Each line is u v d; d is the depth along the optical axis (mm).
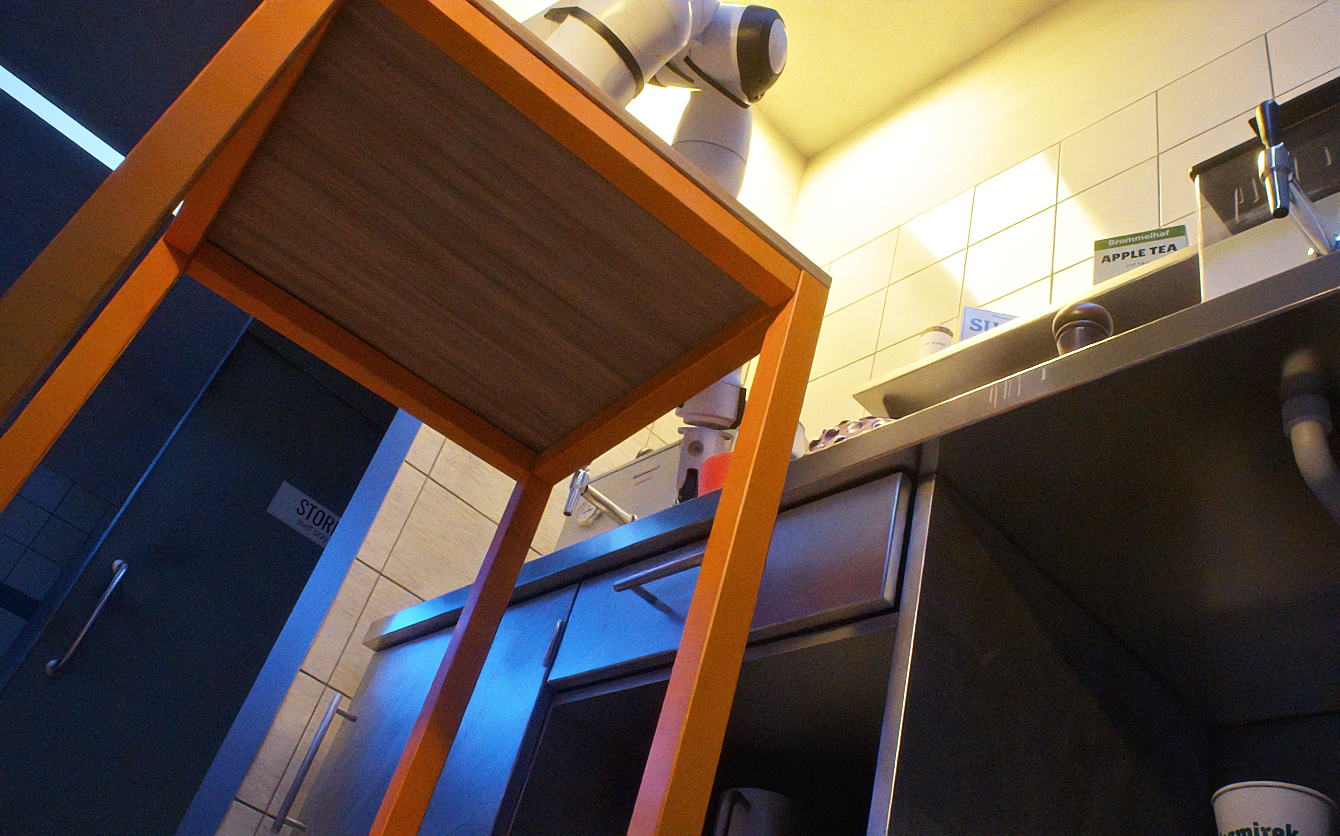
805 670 1036
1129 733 1116
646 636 1162
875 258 2497
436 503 1903
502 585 1126
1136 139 2059
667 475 1775
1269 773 1175
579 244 955
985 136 2466
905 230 2474
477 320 1069
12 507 4005
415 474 1892
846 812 1284
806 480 1081
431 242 999
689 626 731
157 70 3103
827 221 2781
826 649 995
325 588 1773
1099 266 1665
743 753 1225
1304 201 1028
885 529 987
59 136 3416
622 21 1115
